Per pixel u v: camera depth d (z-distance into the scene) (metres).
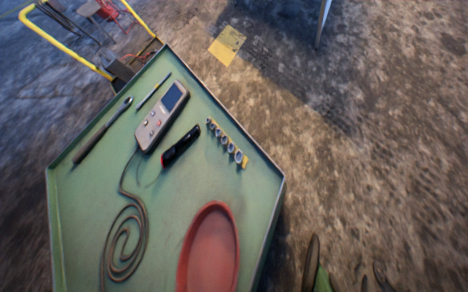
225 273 0.338
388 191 0.884
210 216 0.393
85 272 0.378
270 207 0.398
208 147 0.496
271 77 1.387
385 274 0.730
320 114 1.160
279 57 1.496
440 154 0.943
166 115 0.543
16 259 0.934
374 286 0.716
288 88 1.308
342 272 0.748
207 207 0.388
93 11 1.714
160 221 0.412
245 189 0.425
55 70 1.817
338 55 1.421
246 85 1.377
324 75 1.330
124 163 0.503
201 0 2.227
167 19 2.084
